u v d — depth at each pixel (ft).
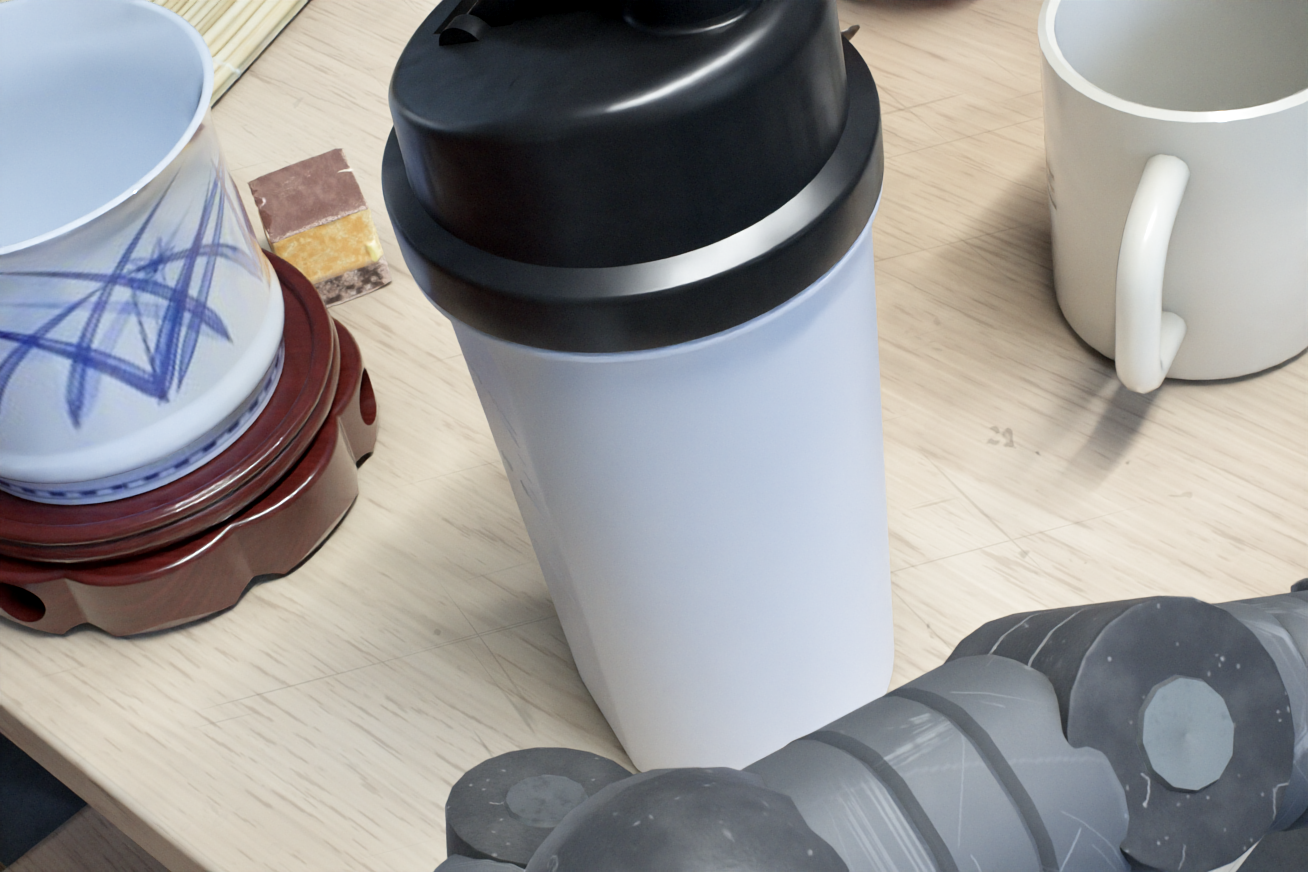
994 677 0.597
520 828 0.691
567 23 1.311
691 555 1.491
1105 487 1.877
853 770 0.570
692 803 0.550
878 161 1.378
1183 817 0.595
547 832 0.689
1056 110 1.825
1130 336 1.752
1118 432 1.919
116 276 1.721
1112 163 1.793
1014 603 1.806
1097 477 1.886
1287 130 1.734
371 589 1.921
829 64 1.315
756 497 1.462
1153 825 0.590
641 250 1.295
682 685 1.606
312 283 2.159
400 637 1.878
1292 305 1.883
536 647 1.848
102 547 1.851
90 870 2.930
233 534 1.887
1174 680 0.598
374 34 2.506
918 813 0.565
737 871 0.534
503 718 1.802
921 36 2.352
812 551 1.532
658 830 0.544
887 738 0.579
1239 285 1.846
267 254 2.059
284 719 1.835
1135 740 0.592
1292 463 1.865
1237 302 1.861
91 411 1.791
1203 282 1.845
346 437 1.983
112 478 1.854
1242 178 1.761
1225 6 1.938
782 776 0.573
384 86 2.433
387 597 1.912
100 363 1.763
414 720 1.814
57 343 1.737
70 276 1.698
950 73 2.301
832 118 1.335
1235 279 1.841
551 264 1.310
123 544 1.850
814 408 1.439
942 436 1.946
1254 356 1.912
